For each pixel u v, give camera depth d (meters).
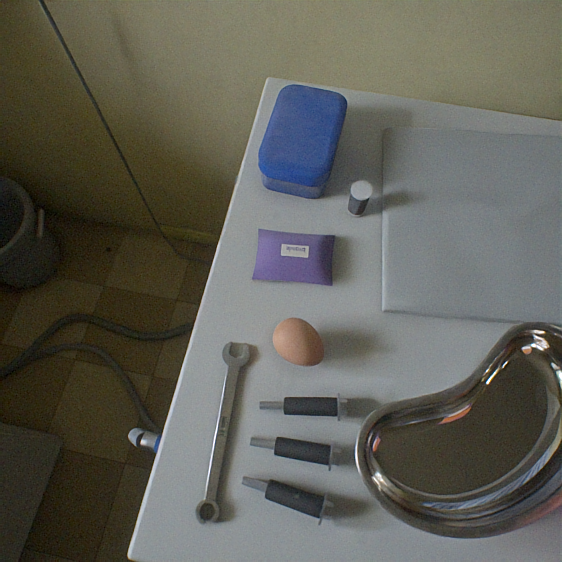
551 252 0.473
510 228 0.483
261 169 0.490
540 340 0.430
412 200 0.498
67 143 1.091
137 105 0.909
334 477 0.401
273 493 0.380
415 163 0.521
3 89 0.951
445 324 0.457
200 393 0.430
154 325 1.344
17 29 0.789
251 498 0.394
